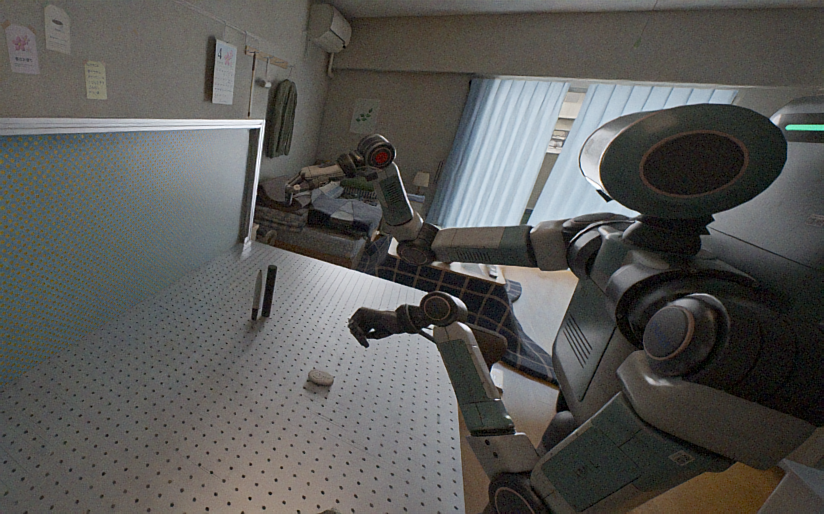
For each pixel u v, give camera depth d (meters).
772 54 2.571
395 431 0.697
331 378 0.803
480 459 0.565
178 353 0.850
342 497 0.568
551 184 3.393
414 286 2.522
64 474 0.561
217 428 0.666
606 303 0.467
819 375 0.286
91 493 0.539
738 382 0.310
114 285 0.924
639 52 2.887
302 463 0.616
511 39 3.253
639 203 0.412
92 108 1.462
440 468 0.631
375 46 3.814
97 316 0.898
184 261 1.200
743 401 0.314
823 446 1.447
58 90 1.313
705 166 0.366
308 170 0.821
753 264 0.414
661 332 0.361
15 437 0.612
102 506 0.523
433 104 3.842
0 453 0.583
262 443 0.653
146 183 0.931
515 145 3.447
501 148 3.507
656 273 0.409
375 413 0.734
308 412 0.721
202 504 0.539
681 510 1.346
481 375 0.594
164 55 1.748
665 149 0.381
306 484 0.582
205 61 2.051
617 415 0.396
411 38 3.633
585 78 3.092
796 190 0.397
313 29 3.253
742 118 0.354
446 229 0.879
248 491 0.563
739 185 0.359
